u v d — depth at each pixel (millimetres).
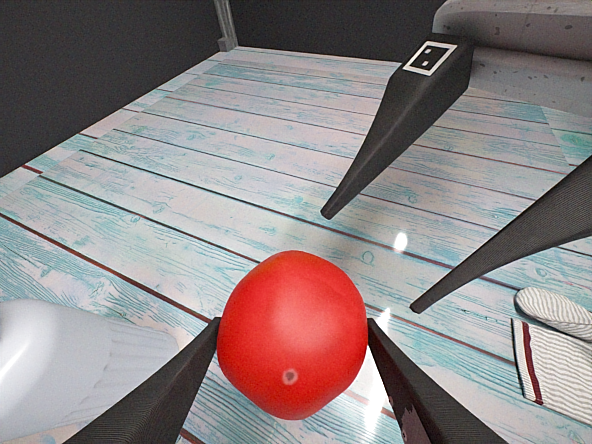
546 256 290
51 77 453
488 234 313
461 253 297
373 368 224
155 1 587
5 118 414
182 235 331
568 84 69
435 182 379
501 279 274
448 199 355
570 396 201
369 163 95
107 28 512
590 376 210
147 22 584
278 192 378
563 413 197
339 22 691
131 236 334
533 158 407
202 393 217
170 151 462
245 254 308
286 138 475
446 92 91
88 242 330
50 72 449
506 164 400
